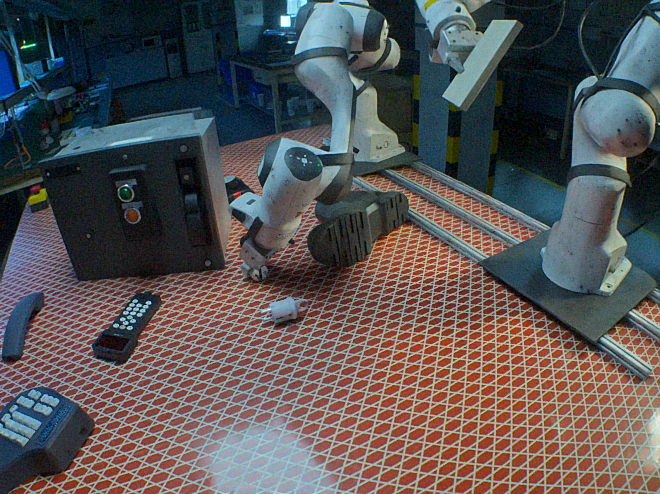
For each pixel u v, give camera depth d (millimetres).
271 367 672
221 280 885
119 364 678
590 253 708
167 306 816
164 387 636
